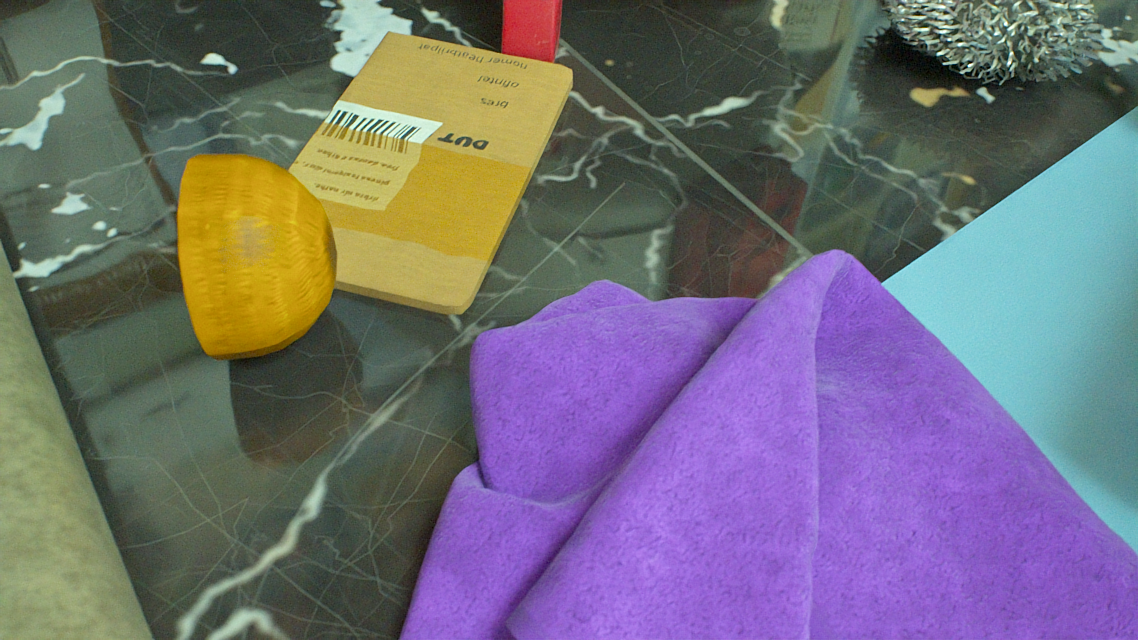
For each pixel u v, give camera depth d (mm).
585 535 220
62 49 378
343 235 316
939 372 270
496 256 319
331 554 249
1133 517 264
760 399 235
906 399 264
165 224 321
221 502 257
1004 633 228
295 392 280
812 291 255
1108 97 391
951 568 239
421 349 293
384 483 263
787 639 212
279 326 264
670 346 258
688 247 326
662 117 370
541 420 252
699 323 268
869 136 368
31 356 249
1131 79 400
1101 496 268
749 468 228
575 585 215
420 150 345
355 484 262
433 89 367
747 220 336
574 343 257
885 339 283
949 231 337
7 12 393
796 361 244
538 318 280
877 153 362
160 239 316
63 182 331
